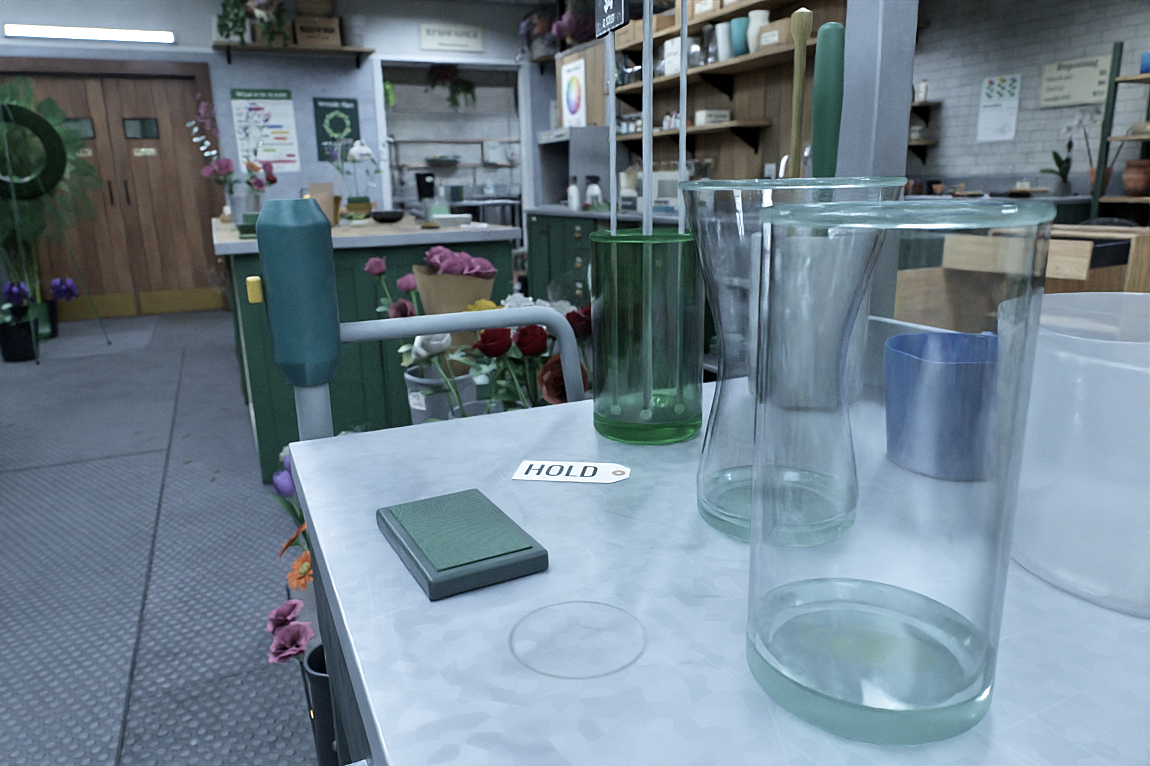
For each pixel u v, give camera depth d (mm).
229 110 6798
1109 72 5125
